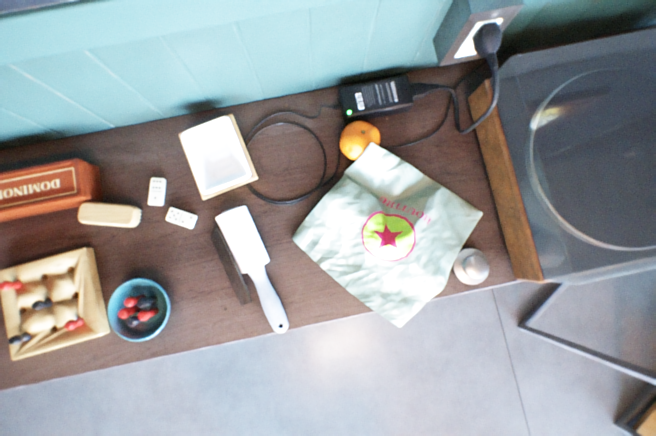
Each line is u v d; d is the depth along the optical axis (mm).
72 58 401
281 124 590
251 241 514
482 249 568
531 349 1381
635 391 1365
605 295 1407
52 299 532
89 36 362
